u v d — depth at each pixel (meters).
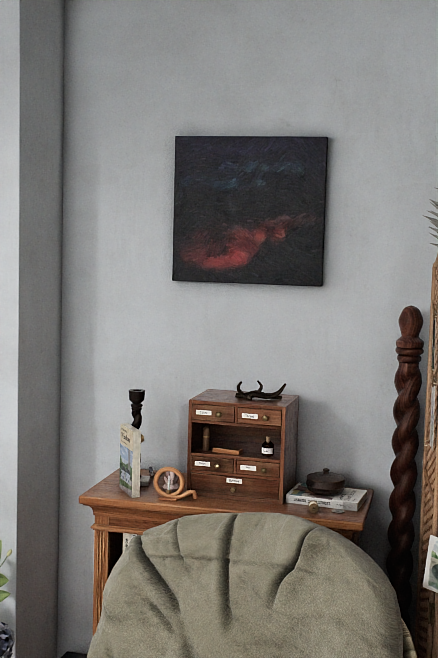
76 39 2.844
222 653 2.216
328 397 2.770
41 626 2.908
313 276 2.717
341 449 2.775
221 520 2.352
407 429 2.617
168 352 2.867
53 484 2.940
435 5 2.606
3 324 2.654
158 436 2.899
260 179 2.726
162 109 2.804
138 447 2.570
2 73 2.588
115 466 2.939
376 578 2.043
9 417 2.676
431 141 2.640
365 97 2.670
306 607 2.124
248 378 2.819
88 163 2.871
